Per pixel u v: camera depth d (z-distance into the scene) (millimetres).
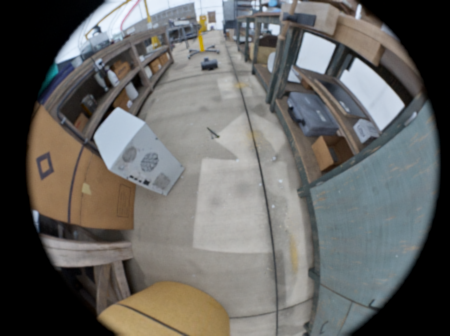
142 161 454
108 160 307
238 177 781
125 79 713
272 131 939
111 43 323
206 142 897
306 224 637
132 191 697
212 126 964
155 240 595
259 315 361
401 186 92
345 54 390
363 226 210
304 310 325
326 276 306
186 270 524
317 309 225
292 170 796
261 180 771
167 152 570
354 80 649
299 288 440
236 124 970
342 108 381
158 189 615
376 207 173
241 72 1418
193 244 603
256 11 1011
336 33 132
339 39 140
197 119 1005
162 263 529
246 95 1151
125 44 489
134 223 629
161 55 1400
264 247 594
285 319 308
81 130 417
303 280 466
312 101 730
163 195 727
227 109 1052
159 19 2188
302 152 664
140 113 1112
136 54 724
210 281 499
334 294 195
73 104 347
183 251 580
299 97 739
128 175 388
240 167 810
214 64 1388
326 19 97
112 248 375
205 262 556
